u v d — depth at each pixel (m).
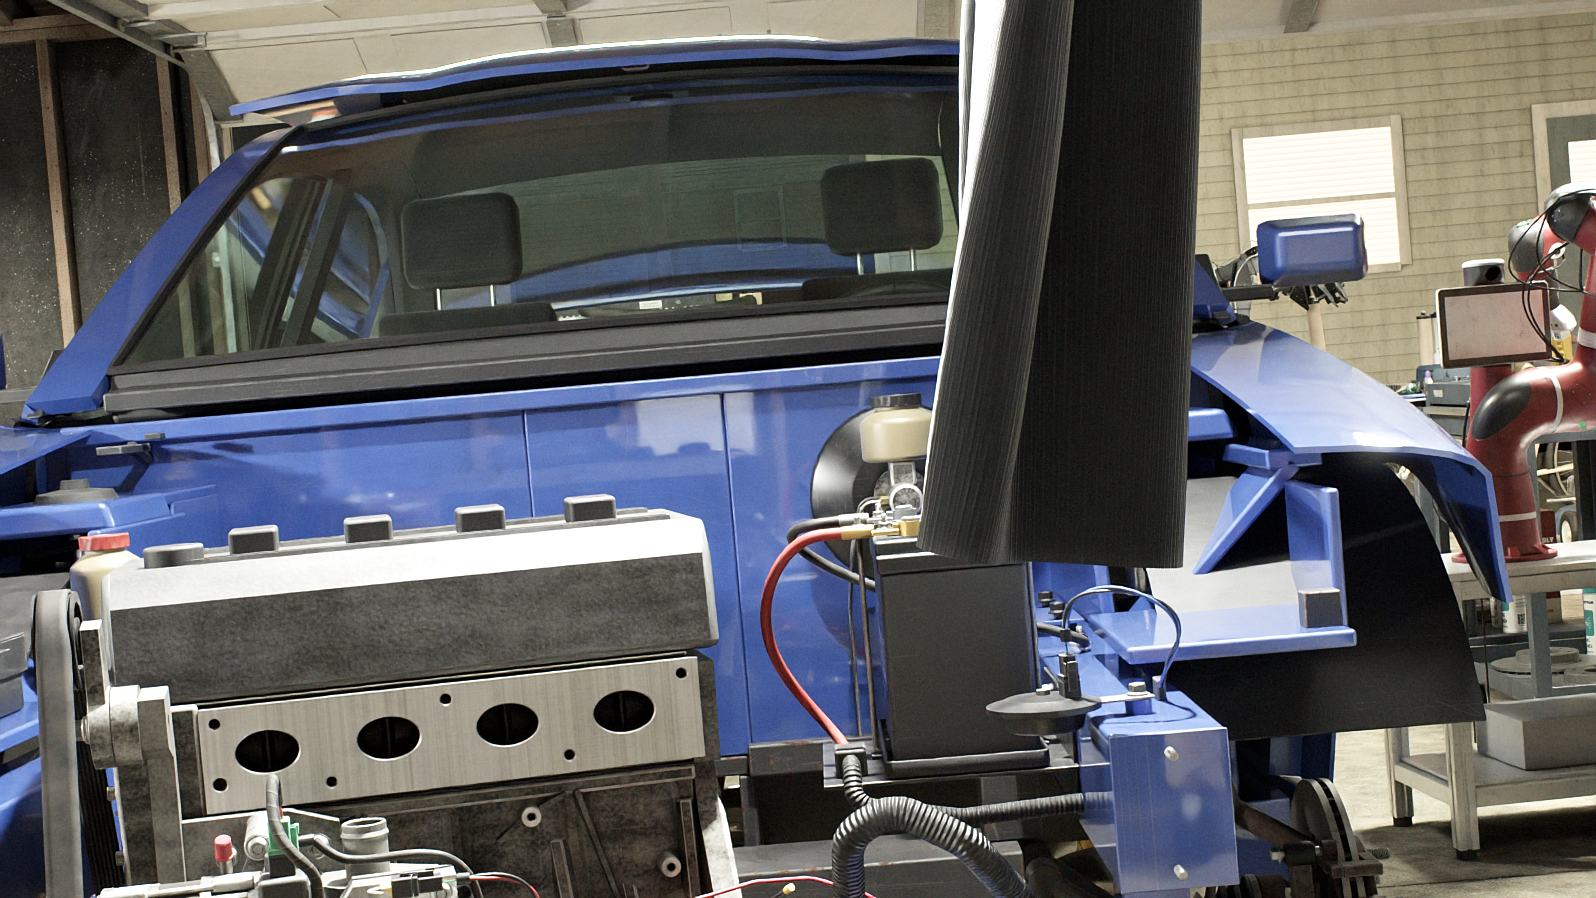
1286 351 2.598
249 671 1.800
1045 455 1.668
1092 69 1.644
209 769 1.788
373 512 2.841
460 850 1.861
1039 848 2.785
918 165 4.214
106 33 7.745
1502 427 4.524
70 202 7.854
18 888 1.849
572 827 1.879
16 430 2.908
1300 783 2.469
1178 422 1.643
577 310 7.223
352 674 1.815
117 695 1.717
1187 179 1.636
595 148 4.607
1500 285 4.603
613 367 2.868
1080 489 1.660
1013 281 1.585
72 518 2.373
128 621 1.786
